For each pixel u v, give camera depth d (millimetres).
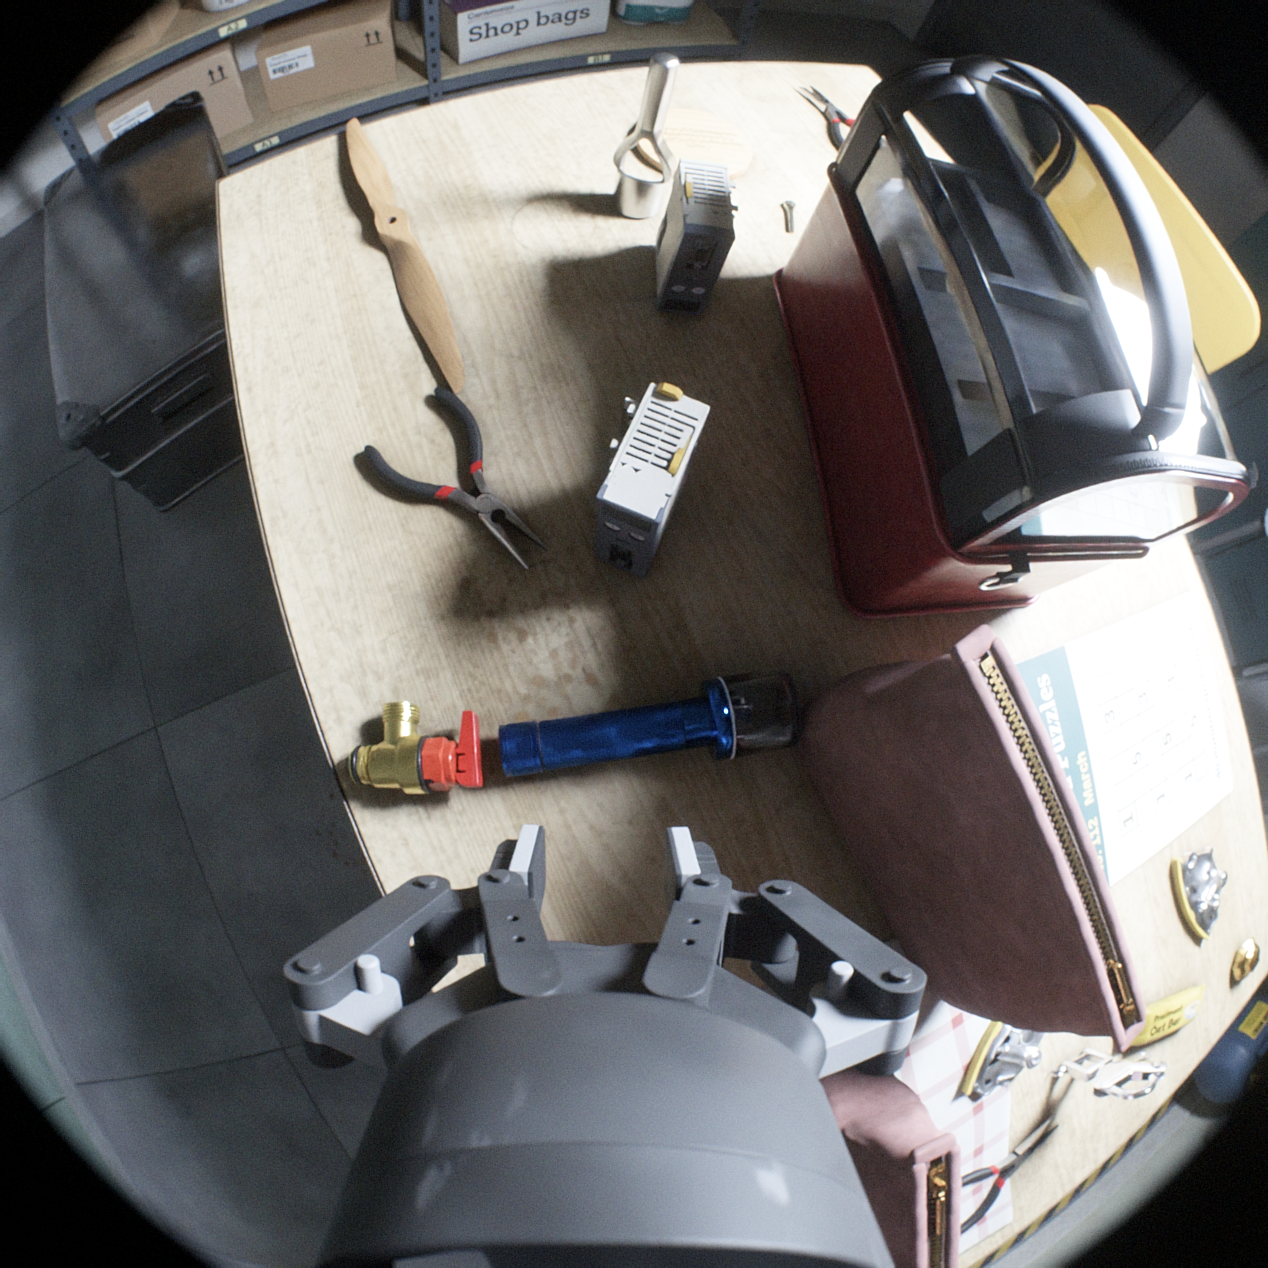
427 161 454
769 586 412
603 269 448
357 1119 893
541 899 198
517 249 443
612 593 398
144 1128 790
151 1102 812
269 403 393
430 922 157
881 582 372
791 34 1666
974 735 238
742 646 402
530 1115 60
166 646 1025
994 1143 347
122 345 773
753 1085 70
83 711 969
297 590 372
